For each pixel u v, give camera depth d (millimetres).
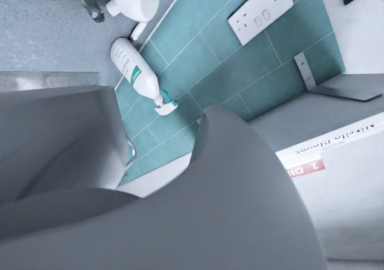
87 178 53
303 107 280
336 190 451
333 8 237
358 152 361
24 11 145
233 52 331
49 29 182
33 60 202
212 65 364
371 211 450
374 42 241
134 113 546
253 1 261
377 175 376
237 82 367
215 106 66
